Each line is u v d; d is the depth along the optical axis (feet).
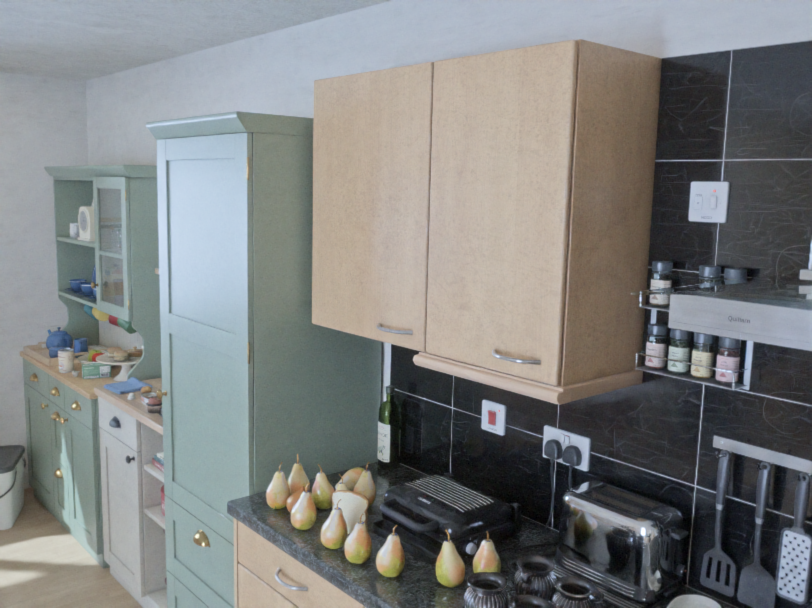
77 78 14.677
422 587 5.856
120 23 9.529
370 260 6.938
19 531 13.291
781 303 4.156
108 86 14.127
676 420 5.914
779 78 5.144
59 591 11.376
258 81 10.180
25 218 14.585
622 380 5.912
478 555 5.906
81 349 13.648
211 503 8.384
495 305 5.833
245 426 7.618
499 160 5.694
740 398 5.517
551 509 6.850
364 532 6.145
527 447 7.076
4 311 14.546
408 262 6.549
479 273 5.933
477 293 5.965
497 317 5.827
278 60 9.781
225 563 8.240
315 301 7.648
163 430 9.149
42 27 9.870
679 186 5.750
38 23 9.623
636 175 5.766
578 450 6.571
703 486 5.784
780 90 5.146
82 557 12.434
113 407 11.028
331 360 8.128
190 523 8.775
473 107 5.850
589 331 5.623
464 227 6.018
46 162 14.704
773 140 5.206
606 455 6.425
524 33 6.782
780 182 5.192
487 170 5.791
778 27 5.155
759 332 4.124
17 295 14.661
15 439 14.954
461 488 6.817
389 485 7.866
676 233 5.797
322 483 7.180
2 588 11.409
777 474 5.355
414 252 6.482
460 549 6.225
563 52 5.191
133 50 11.452
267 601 7.050
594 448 6.512
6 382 14.722
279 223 7.516
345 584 5.958
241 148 7.270
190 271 8.341
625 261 5.810
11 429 14.884
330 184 7.311
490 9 7.057
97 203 12.510
